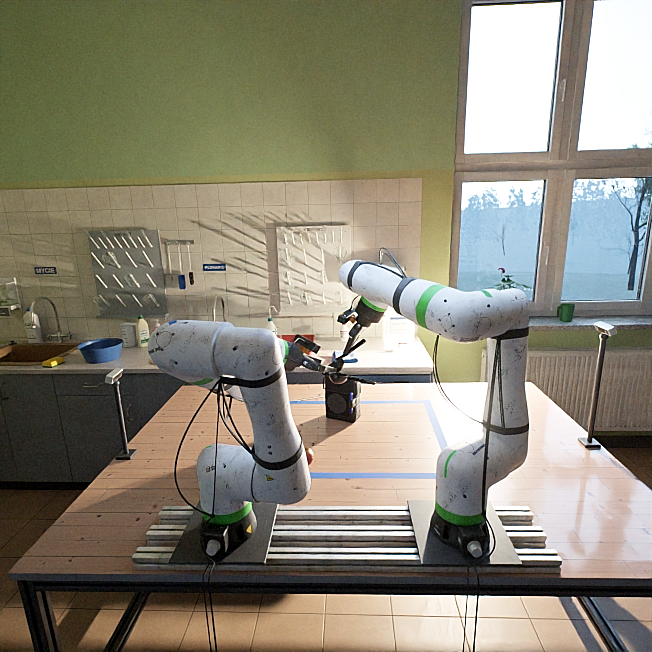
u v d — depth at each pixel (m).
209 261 3.033
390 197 2.870
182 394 2.292
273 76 2.722
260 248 2.994
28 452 2.774
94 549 1.230
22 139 2.887
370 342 2.977
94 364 2.666
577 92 2.842
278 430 0.983
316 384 2.382
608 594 1.118
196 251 3.019
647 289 3.141
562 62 2.803
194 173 2.892
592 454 1.641
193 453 1.717
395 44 2.647
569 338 3.057
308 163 2.843
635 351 2.931
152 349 0.918
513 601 1.995
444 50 2.643
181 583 1.157
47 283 3.127
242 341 0.878
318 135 2.797
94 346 2.827
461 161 2.981
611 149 2.919
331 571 1.134
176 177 2.903
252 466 1.106
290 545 1.219
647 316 3.165
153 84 2.766
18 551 2.372
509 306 1.082
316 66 2.697
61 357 2.706
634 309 3.203
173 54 2.717
